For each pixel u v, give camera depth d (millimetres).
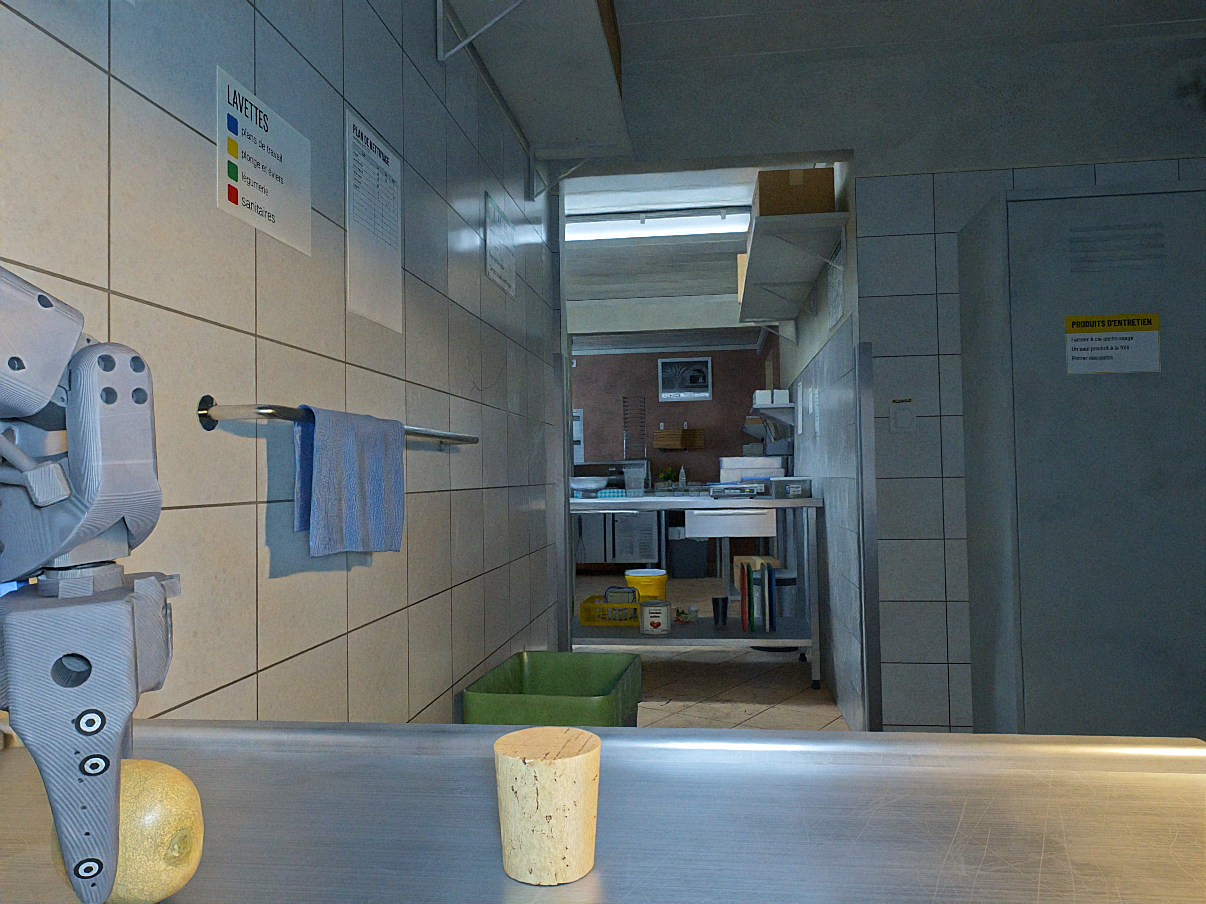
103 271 768
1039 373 2350
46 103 706
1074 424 2334
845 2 2505
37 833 356
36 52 697
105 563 281
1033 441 2346
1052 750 410
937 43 2756
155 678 270
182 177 886
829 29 2657
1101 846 326
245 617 986
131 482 265
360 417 1122
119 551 278
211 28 944
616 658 2023
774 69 2883
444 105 1778
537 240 2711
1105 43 2756
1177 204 2320
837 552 3622
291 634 1092
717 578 8344
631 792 390
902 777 403
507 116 2322
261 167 1040
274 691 1047
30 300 241
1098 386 2330
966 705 2742
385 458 1211
